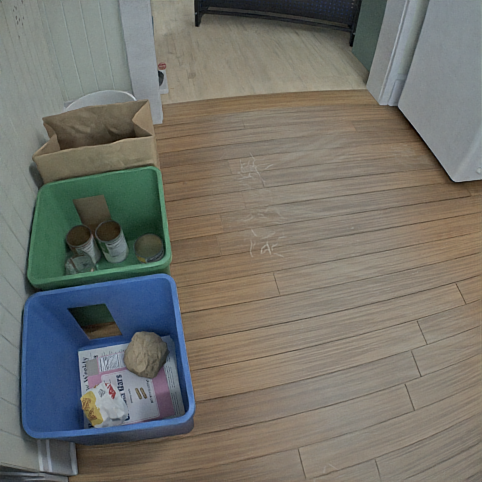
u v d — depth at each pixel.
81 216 1.109
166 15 2.233
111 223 1.095
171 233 1.208
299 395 0.923
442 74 1.259
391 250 1.193
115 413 0.792
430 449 0.826
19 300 0.764
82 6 1.072
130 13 1.126
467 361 0.968
